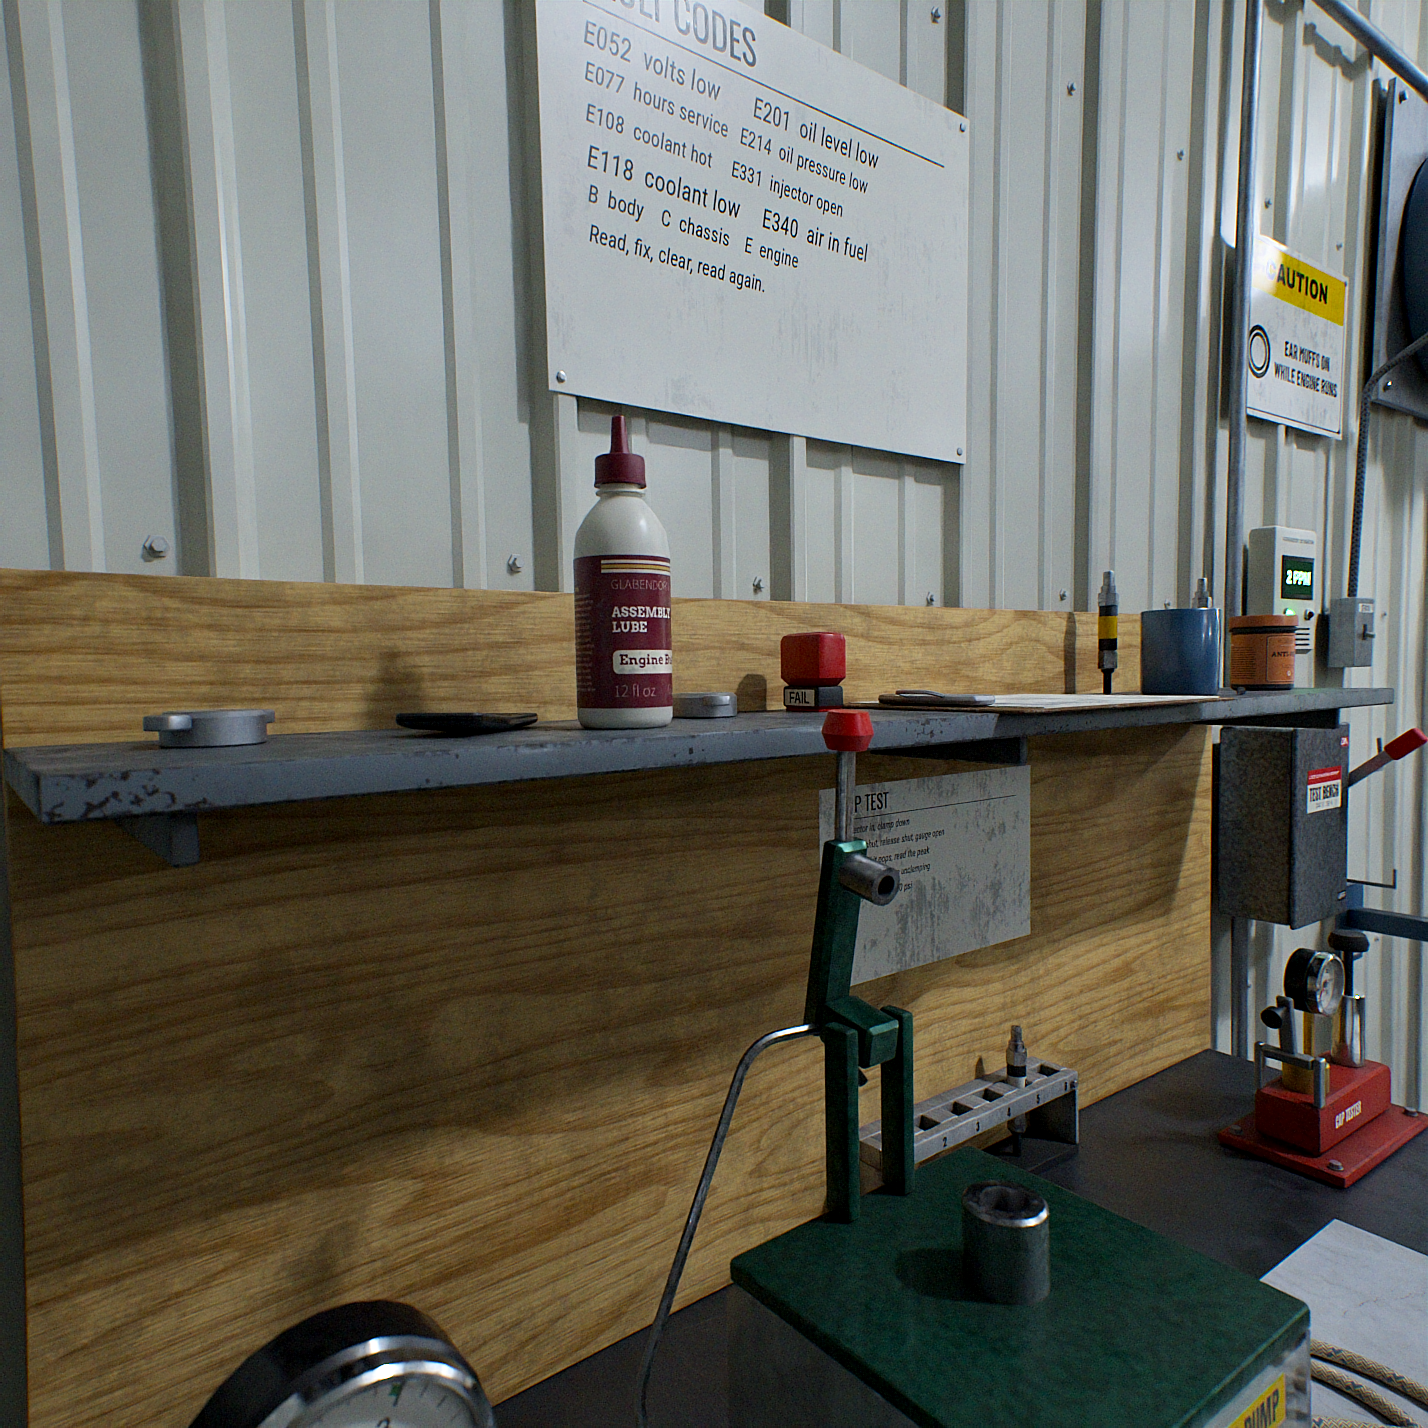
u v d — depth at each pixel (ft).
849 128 3.206
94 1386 2.001
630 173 2.717
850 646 3.202
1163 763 4.422
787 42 3.036
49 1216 1.940
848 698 3.206
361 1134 2.294
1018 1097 3.519
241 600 2.094
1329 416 5.451
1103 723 2.831
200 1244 2.101
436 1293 2.422
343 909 2.247
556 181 2.583
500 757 1.694
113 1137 1.997
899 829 3.378
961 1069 3.631
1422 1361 2.672
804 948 3.128
